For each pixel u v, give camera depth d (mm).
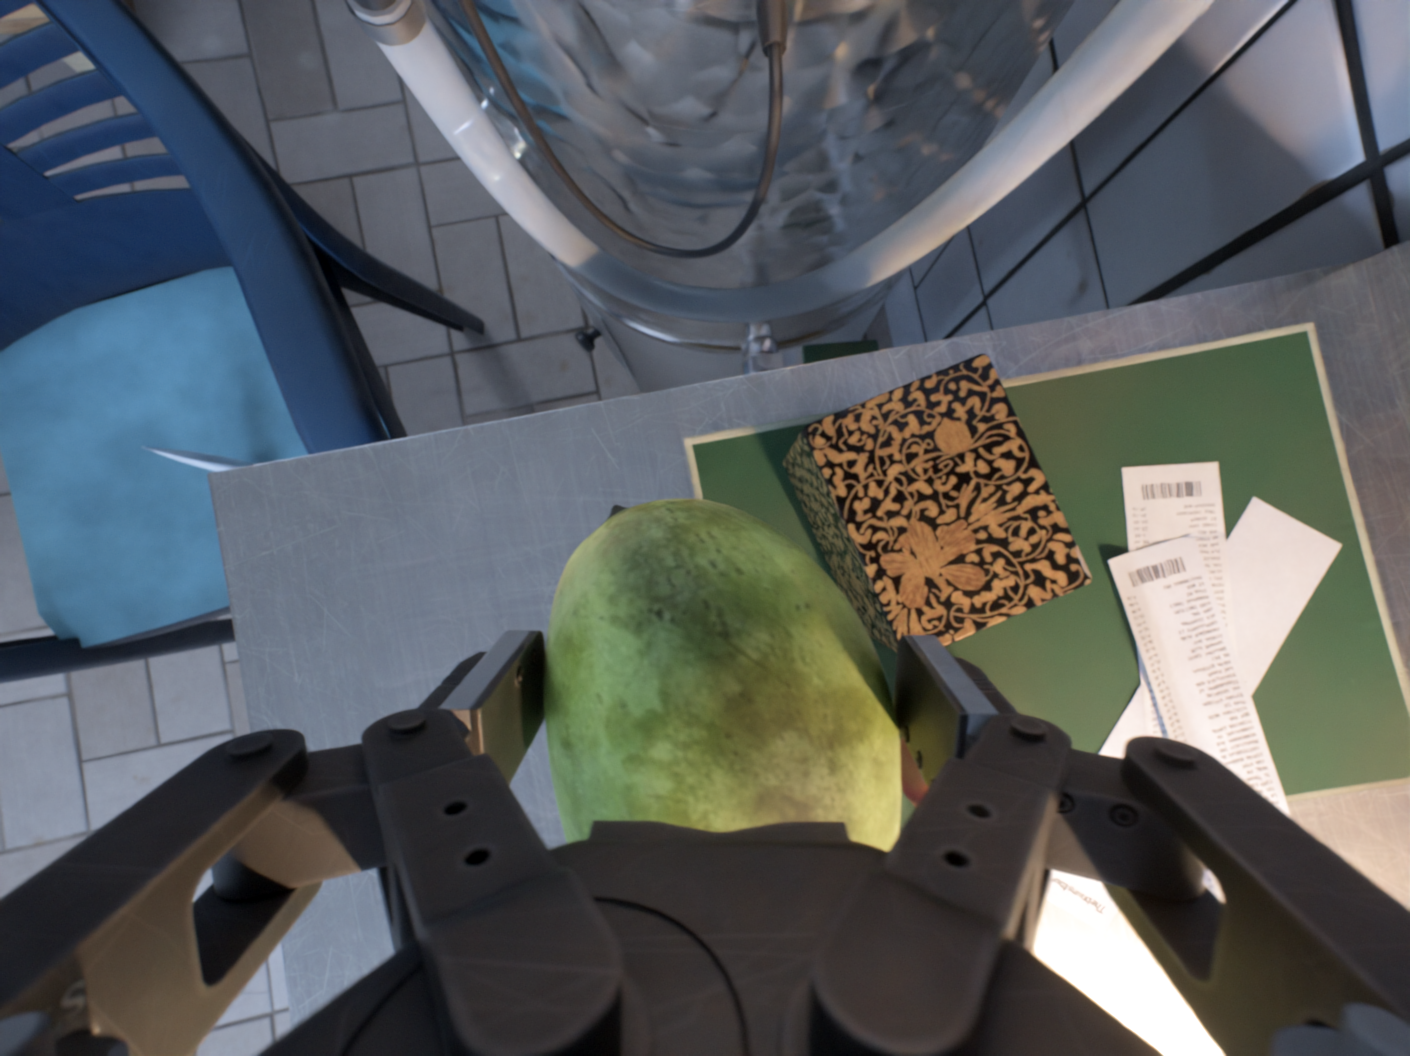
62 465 755
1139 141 557
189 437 766
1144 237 570
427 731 94
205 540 749
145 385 767
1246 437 375
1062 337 381
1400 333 374
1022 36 341
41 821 1129
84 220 701
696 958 59
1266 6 434
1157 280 565
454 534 369
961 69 333
